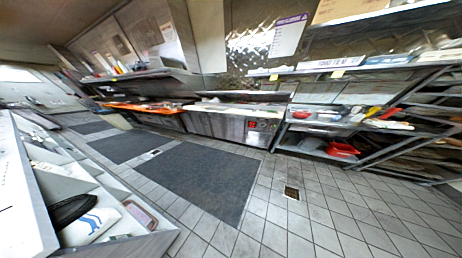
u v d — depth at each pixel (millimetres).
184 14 1148
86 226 408
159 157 1434
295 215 763
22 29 1616
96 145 1770
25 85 3426
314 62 946
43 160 738
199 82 1693
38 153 711
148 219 656
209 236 660
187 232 680
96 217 436
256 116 1074
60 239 373
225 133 1562
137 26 1275
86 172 742
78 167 792
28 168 368
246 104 1366
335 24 718
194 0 1079
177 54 1333
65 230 396
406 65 721
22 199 250
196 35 1305
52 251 180
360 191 934
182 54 1306
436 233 661
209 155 1463
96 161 1373
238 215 766
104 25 1454
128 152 1559
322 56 1007
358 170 1120
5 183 294
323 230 681
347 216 754
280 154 1471
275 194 917
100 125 2786
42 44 2141
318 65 950
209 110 1343
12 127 755
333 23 715
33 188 289
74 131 2402
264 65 1249
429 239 635
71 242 365
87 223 417
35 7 1197
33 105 3652
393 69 840
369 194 907
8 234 189
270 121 1083
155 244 449
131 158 1421
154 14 1105
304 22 901
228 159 1375
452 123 659
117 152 1563
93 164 1184
